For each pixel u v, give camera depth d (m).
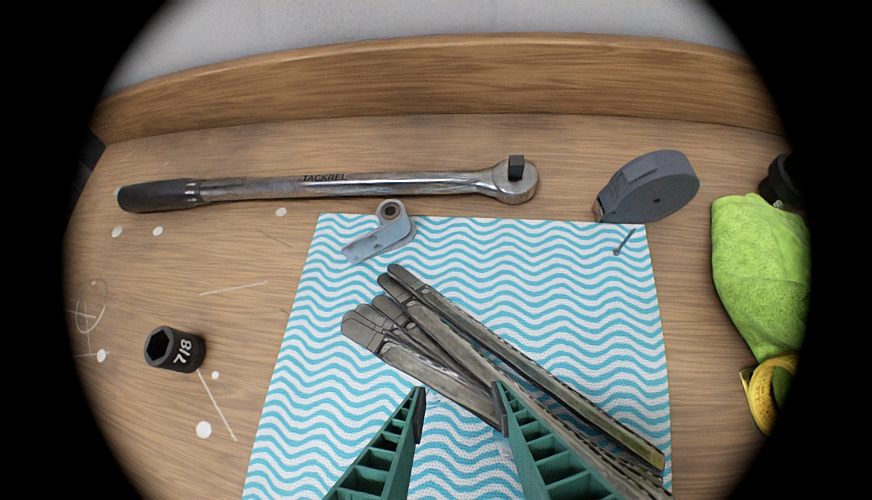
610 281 0.252
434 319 0.245
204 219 0.336
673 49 0.248
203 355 0.266
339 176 0.302
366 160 0.339
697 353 0.221
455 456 0.215
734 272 0.215
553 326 0.243
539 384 0.214
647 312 0.238
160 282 0.310
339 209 0.316
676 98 0.290
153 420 0.250
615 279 0.252
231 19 0.285
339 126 0.367
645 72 0.273
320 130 0.368
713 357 0.218
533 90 0.311
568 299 0.250
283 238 0.311
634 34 0.261
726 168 0.282
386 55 0.295
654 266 0.253
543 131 0.326
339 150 0.350
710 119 0.301
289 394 0.246
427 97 0.335
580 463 0.074
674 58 0.254
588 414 0.206
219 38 0.304
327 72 0.317
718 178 0.279
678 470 0.192
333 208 0.318
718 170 0.282
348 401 0.239
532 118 0.335
